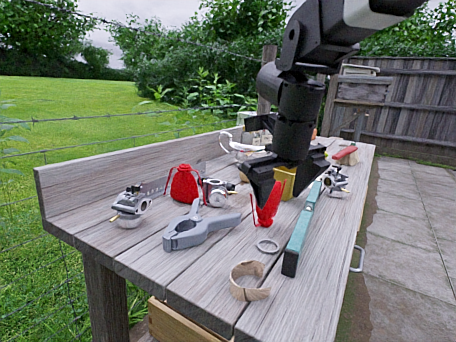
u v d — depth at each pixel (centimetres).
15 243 169.7
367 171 106.8
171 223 51.4
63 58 3627.0
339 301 39.1
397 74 471.9
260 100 209.0
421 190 330.5
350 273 168.1
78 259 162.1
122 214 52.3
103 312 64.8
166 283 40.3
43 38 3243.7
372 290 155.1
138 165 73.9
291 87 34.1
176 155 87.4
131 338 116.0
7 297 131.3
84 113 738.5
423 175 396.2
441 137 460.5
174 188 66.6
